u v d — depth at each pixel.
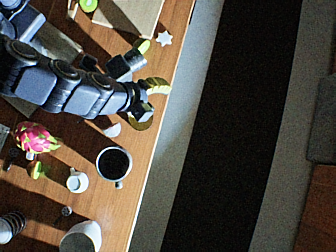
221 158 1.868
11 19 0.732
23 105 0.901
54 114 0.919
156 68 0.948
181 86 1.886
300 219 1.880
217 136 1.875
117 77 0.758
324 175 1.666
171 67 0.952
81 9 0.946
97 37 0.943
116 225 0.908
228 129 1.882
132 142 0.928
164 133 1.860
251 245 1.848
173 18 0.963
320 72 1.957
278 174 1.889
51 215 0.897
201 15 1.927
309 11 1.985
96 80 0.389
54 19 0.938
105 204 0.911
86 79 0.382
